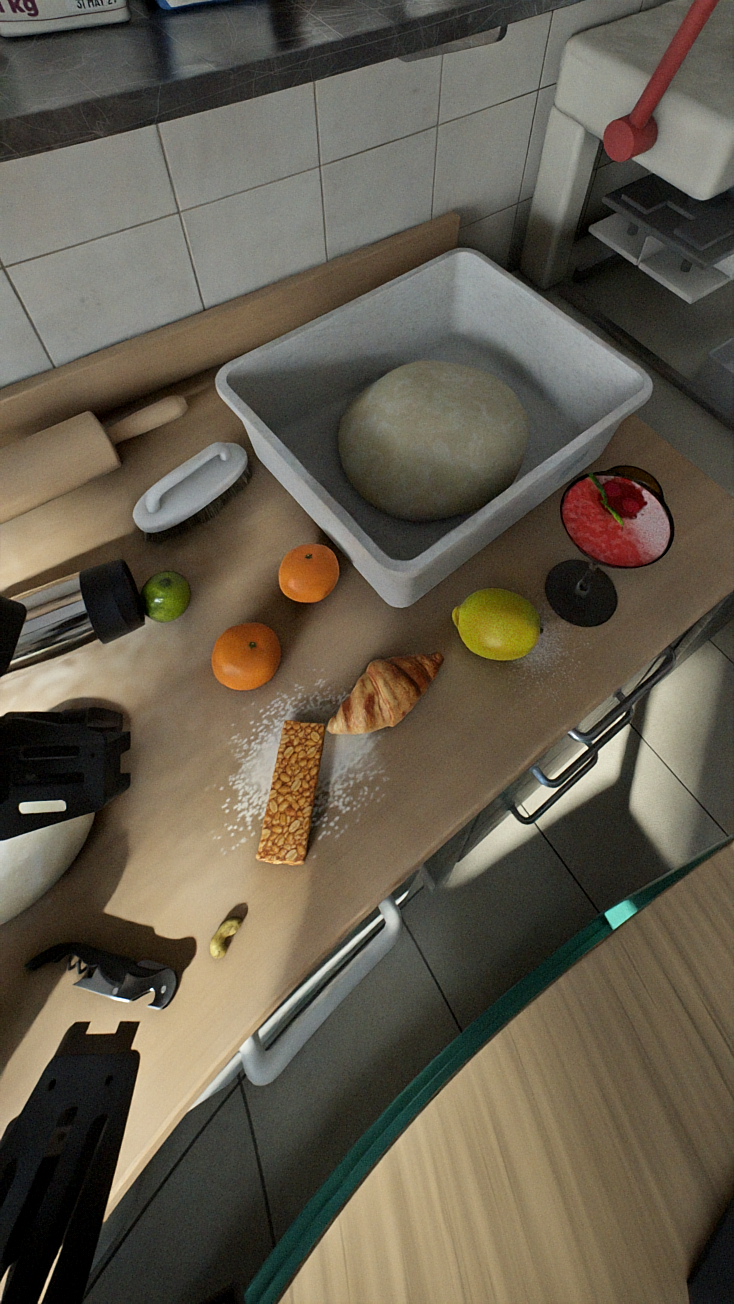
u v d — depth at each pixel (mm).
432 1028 1322
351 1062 1295
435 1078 1176
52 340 925
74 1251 402
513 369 1086
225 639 771
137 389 1014
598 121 1103
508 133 1195
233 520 915
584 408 1008
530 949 1392
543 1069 681
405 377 960
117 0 565
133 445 979
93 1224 404
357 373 1038
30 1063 622
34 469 862
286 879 685
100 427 899
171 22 587
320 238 1086
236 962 650
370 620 843
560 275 1378
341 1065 1293
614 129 1023
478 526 761
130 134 819
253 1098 1273
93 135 524
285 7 620
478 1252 635
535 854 1482
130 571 833
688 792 1573
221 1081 1061
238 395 904
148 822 707
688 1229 653
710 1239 651
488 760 758
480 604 792
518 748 767
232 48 569
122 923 663
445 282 1063
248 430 912
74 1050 412
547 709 793
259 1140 1254
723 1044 703
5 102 496
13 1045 627
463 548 834
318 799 726
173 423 1006
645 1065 689
